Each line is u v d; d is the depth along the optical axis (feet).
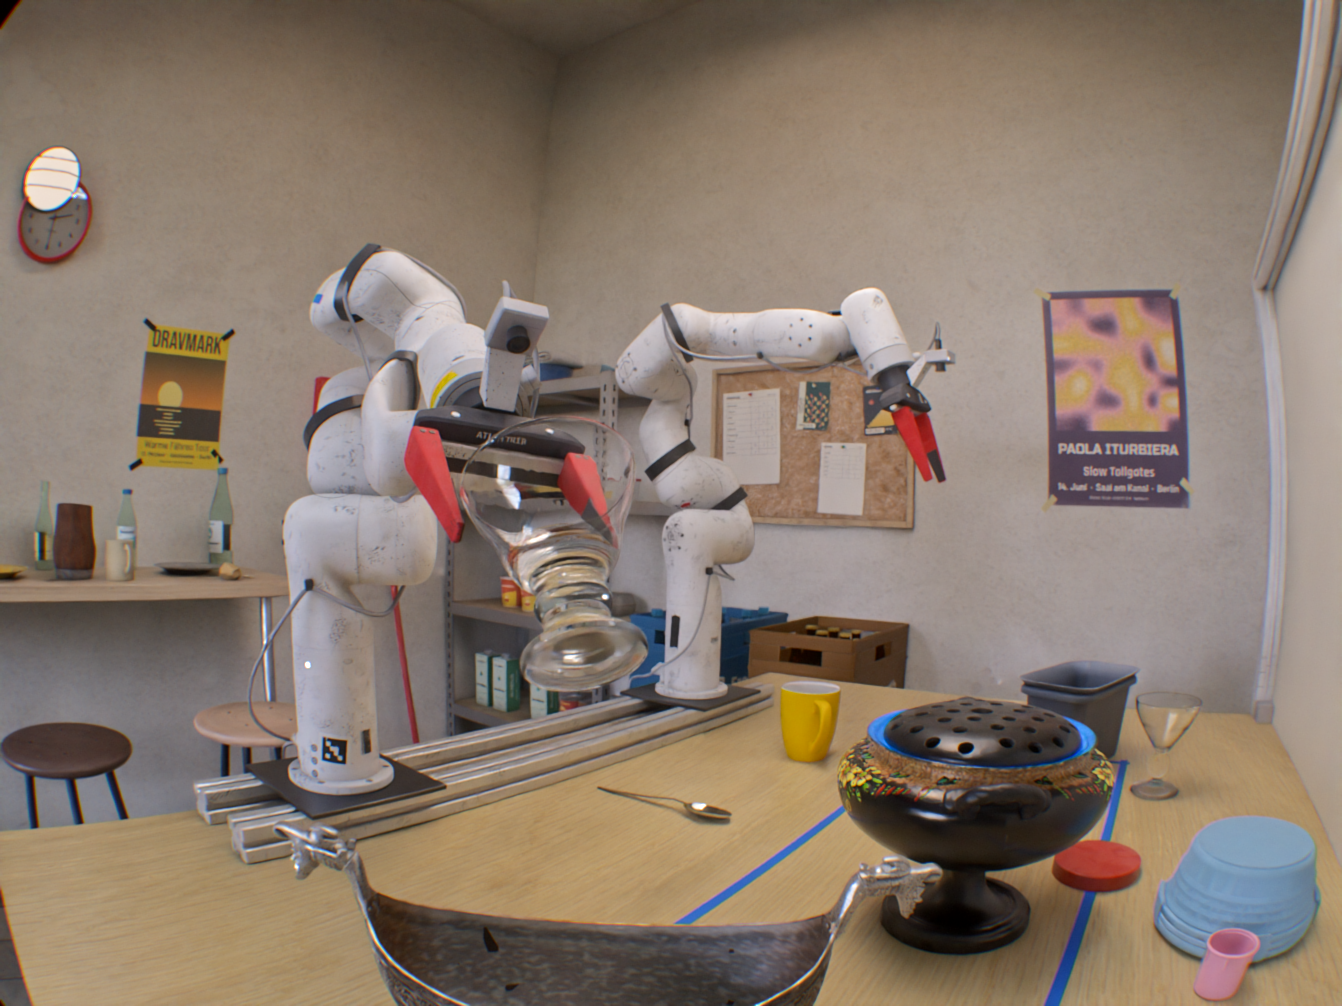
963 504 6.804
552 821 2.702
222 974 1.314
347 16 7.126
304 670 2.381
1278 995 1.057
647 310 9.007
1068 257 6.148
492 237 9.493
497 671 8.840
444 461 1.488
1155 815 2.447
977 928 1.747
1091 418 6.071
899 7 7.011
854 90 7.400
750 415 8.115
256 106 6.425
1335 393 2.295
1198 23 4.956
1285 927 1.227
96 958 1.147
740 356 3.894
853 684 5.323
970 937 1.704
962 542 6.802
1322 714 2.273
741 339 4.086
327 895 1.871
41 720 4.828
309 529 2.367
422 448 1.496
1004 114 6.420
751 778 3.299
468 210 9.122
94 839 1.751
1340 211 1.794
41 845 1.556
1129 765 3.109
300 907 1.761
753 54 8.162
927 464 3.399
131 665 5.762
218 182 6.240
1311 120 1.666
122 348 5.609
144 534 5.936
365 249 2.597
